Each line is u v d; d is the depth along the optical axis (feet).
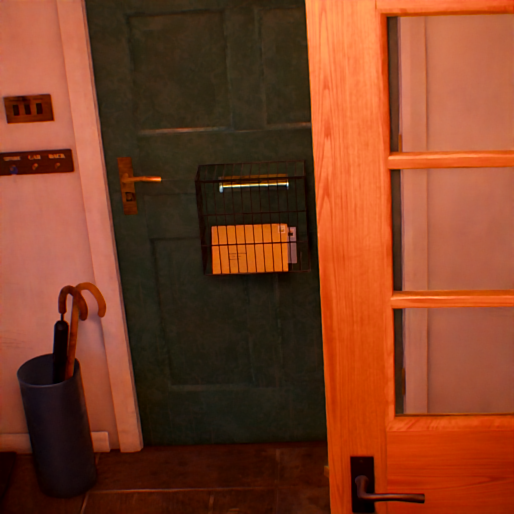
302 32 10.982
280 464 12.739
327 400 6.741
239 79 11.203
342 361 6.613
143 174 11.690
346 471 6.956
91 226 11.885
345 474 6.967
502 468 6.844
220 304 12.334
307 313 12.337
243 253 11.737
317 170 6.104
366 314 6.462
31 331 12.561
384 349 6.555
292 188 11.688
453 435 6.770
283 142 11.473
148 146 11.553
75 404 12.034
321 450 12.923
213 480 12.558
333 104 5.933
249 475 12.598
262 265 11.660
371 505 7.038
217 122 11.444
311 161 11.550
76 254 12.118
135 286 12.264
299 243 11.983
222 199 11.775
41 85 11.304
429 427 6.767
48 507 12.299
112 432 13.108
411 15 5.720
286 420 12.939
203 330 12.485
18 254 12.148
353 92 5.894
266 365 12.630
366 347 6.556
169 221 11.910
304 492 12.264
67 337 11.460
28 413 12.055
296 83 11.211
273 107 11.344
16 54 11.171
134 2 10.904
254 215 11.839
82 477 12.388
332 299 6.440
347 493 7.030
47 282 12.282
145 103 11.381
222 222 11.890
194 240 12.037
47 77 11.264
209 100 11.327
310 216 11.817
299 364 12.623
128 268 12.172
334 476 6.981
